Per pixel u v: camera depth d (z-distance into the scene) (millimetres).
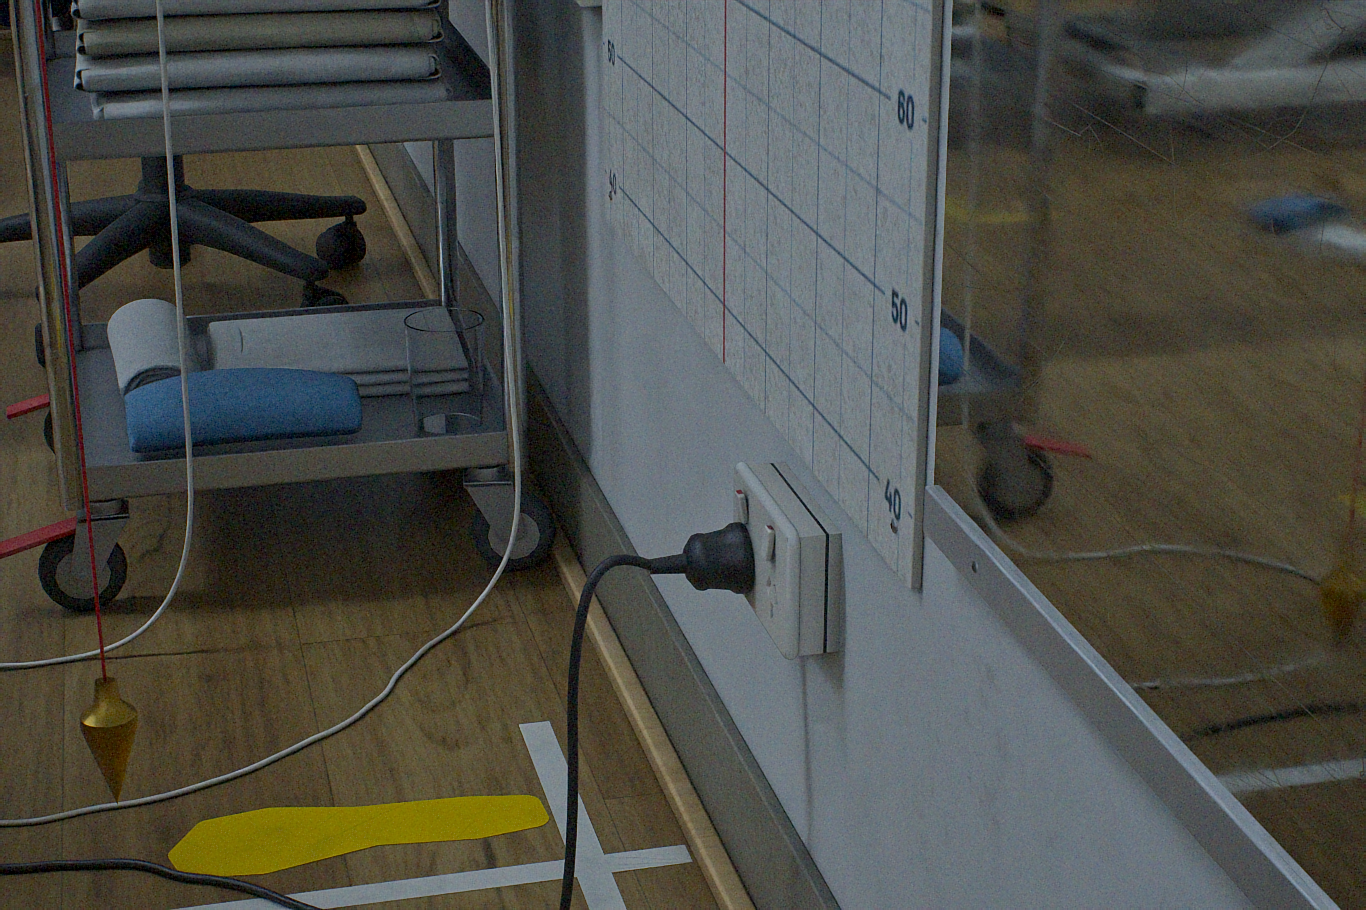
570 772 1391
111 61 1920
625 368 1845
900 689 1217
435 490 2271
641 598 1811
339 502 2242
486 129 1924
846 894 1351
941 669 1149
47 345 1899
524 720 1815
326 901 1567
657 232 1660
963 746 1127
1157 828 910
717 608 1607
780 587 1312
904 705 1213
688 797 1664
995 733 1081
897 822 1242
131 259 3039
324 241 2978
